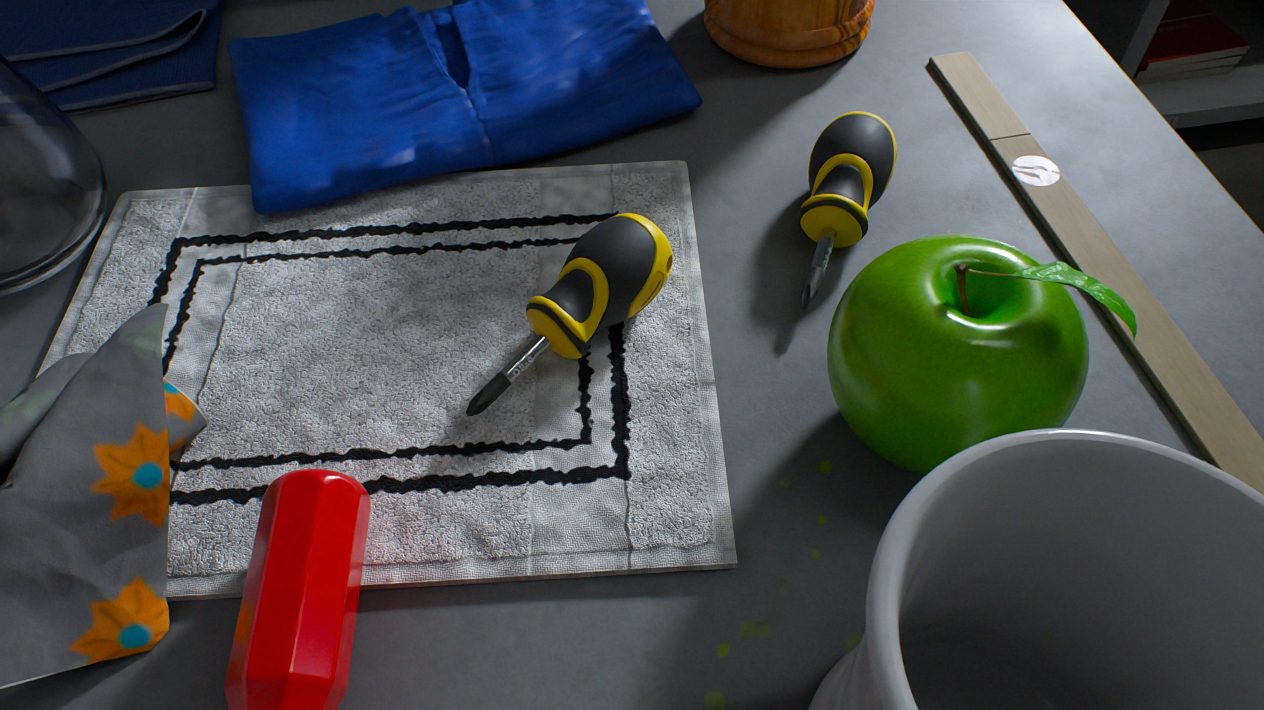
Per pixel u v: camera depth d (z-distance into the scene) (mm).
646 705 257
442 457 306
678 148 412
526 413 317
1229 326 336
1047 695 245
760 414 318
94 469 261
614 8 467
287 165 387
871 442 278
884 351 257
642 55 431
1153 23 1387
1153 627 189
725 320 346
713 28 455
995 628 230
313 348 339
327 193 380
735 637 268
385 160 385
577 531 287
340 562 256
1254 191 1597
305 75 443
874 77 441
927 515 162
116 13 483
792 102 430
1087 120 415
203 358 337
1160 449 166
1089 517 181
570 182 393
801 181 395
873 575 154
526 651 268
